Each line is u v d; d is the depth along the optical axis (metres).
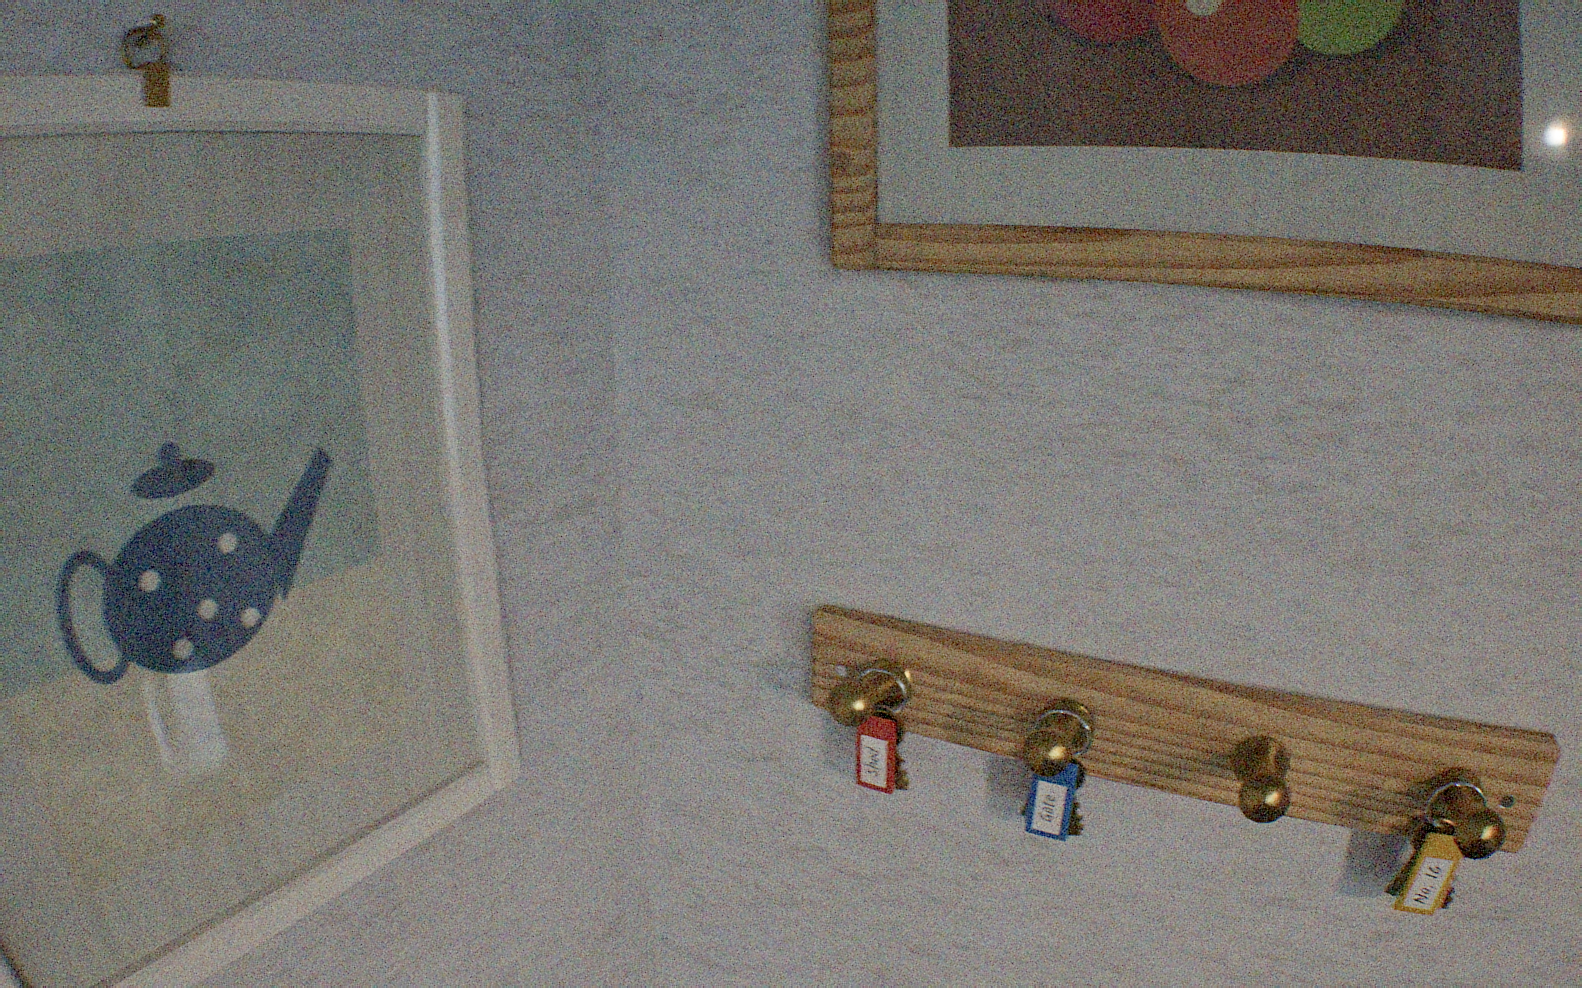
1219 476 0.351
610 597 0.539
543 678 0.492
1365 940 0.343
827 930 0.531
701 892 0.585
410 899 0.414
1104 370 0.369
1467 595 0.298
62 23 0.228
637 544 0.538
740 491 0.488
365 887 0.387
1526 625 0.285
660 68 0.453
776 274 0.445
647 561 0.537
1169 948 0.404
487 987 0.468
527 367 0.455
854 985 0.530
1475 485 0.290
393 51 0.352
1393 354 0.300
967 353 0.401
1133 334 0.358
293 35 0.308
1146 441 0.365
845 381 0.439
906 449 0.429
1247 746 0.347
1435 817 0.304
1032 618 0.412
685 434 0.499
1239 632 0.358
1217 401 0.345
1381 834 0.334
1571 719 0.276
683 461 0.504
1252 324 0.330
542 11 0.424
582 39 0.453
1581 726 0.274
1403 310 0.294
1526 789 0.279
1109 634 0.393
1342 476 0.321
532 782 0.492
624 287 0.499
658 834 0.593
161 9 0.258
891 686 0.431
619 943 0.587
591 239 0.485
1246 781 0.306
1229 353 0.338
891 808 0.482
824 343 0.440
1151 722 0.373
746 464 0.482
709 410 0.487
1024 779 0.432
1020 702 0.407
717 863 0.569
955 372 0.407
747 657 0.512
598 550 0.524
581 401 0.495
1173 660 0.378
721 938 0.587
